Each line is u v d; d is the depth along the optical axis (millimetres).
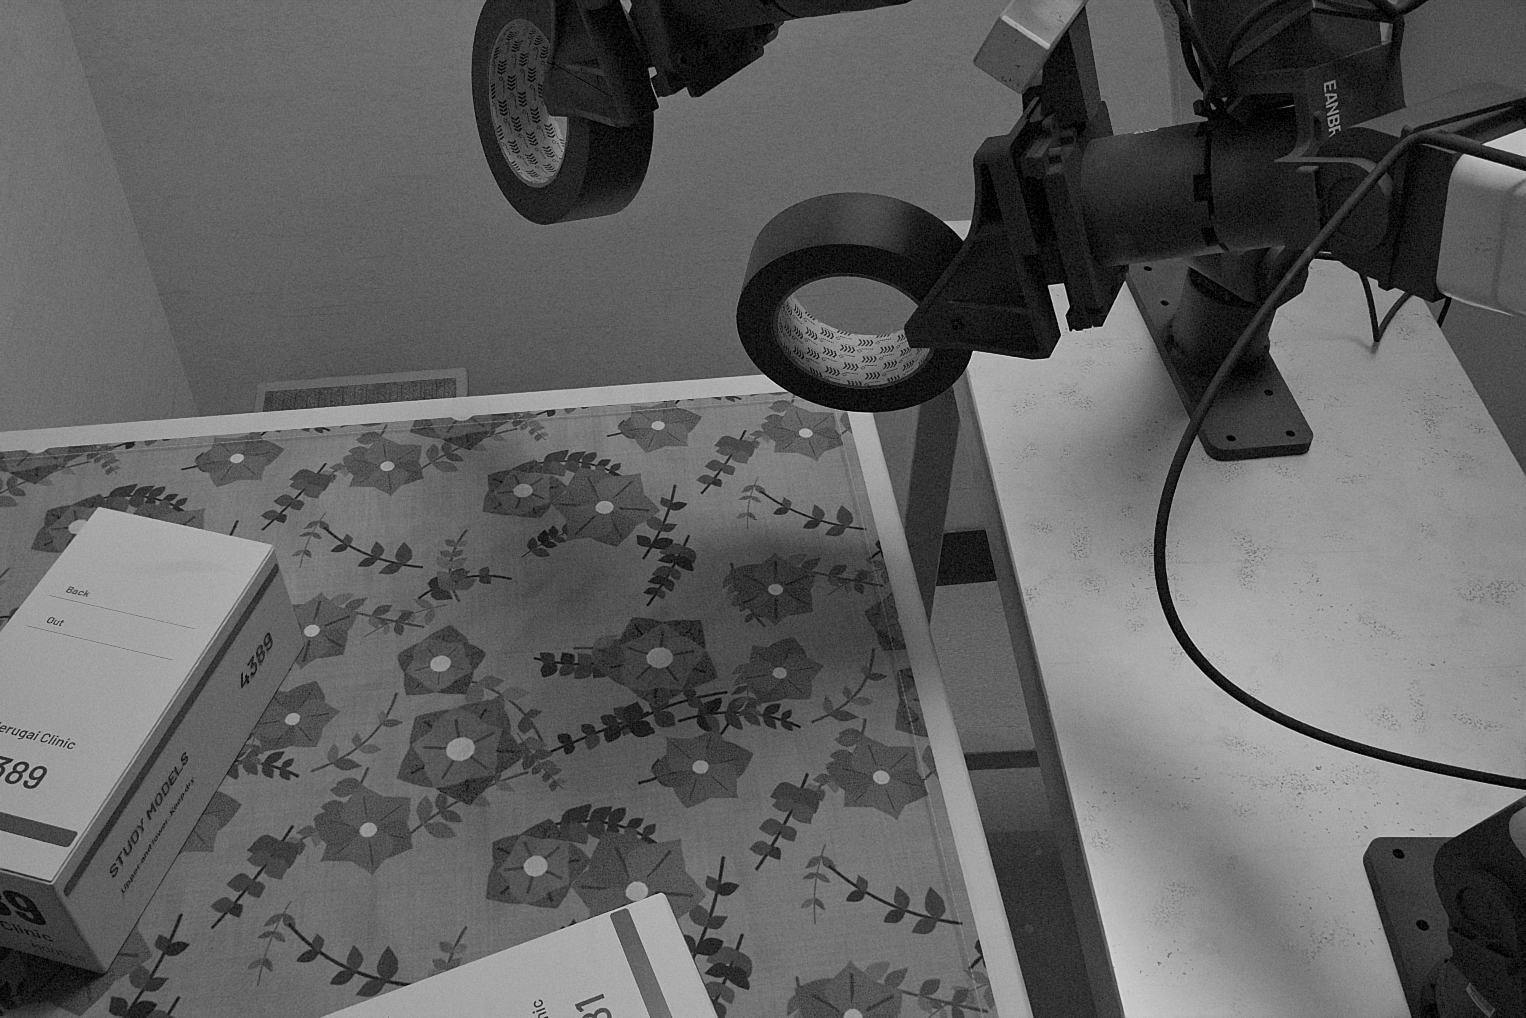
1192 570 932
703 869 746
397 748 792
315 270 1584
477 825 761
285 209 1528
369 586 868
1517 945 633
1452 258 550
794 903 734
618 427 961
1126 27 1503
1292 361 1068
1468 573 933
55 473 926
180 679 721
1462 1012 696
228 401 1693
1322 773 832
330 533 896
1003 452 1001
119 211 1470
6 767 685
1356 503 973
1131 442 1009
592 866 746
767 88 1500
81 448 942
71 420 1287
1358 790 824
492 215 1564
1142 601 914
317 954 712
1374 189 561
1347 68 601
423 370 1637
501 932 721
